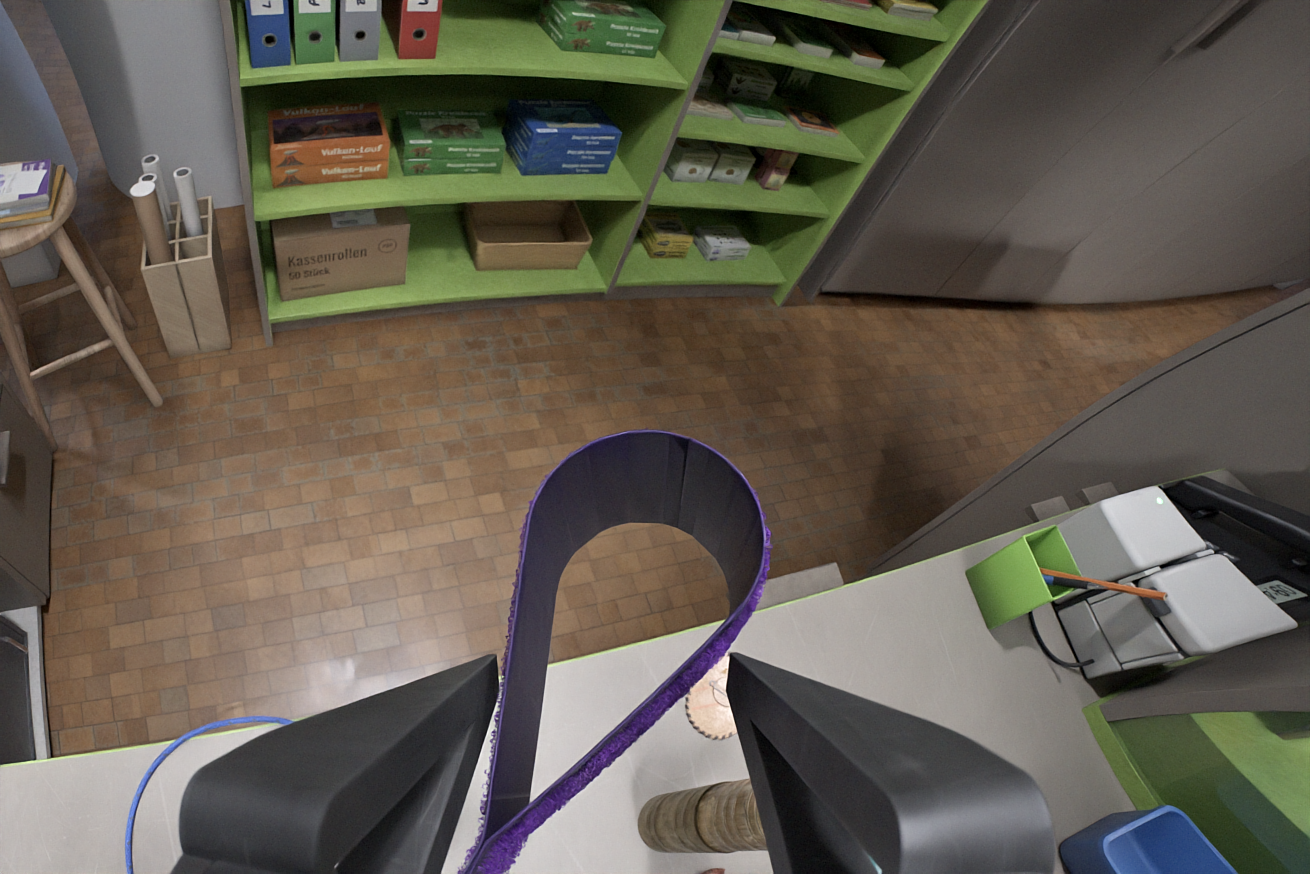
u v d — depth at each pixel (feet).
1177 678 1.764
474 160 4.831
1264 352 2.528
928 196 5.716
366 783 0.270
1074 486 3.364
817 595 1.851
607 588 5.258
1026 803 0.192
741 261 6.838
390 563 5.046
